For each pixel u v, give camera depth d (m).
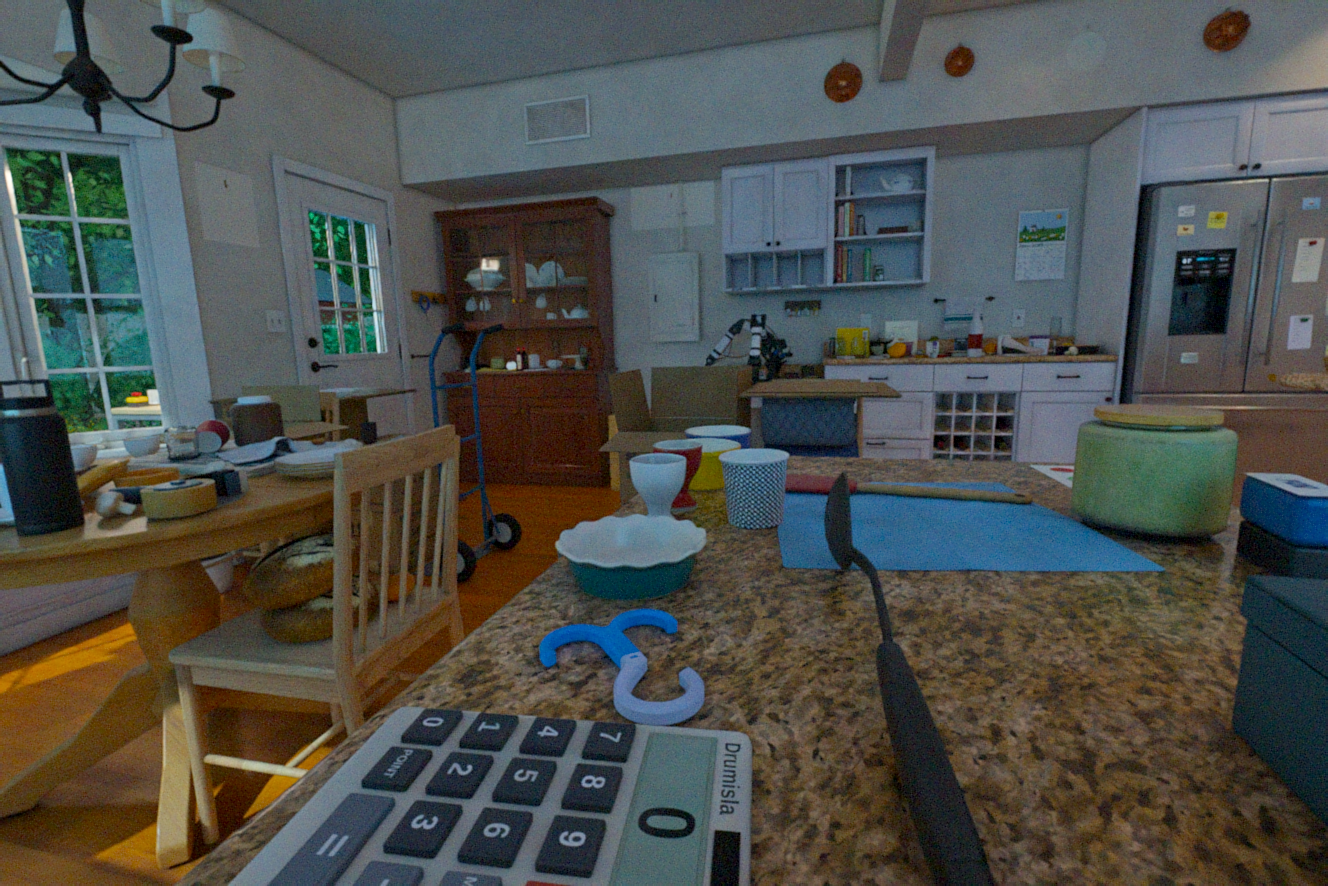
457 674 0.309
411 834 0.184
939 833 0.175
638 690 0.291
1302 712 0.209
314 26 3.162
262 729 1.718
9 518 1.129
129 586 2.583
